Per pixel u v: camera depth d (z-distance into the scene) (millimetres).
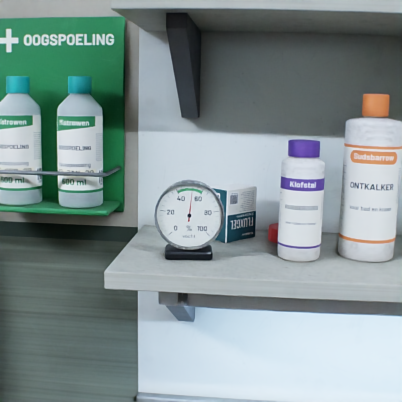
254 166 870
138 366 945
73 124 803
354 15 637
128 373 952
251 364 925
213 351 928
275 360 920
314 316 902
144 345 937
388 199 699
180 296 674
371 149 688
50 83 872
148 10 644
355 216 710
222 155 872
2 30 865
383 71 828
